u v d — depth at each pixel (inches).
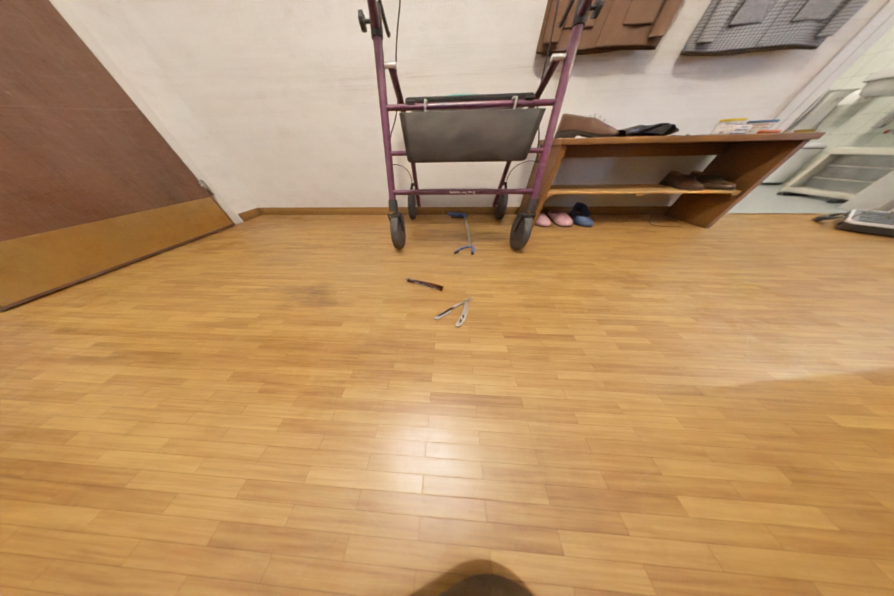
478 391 15.41
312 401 15.03
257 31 32.96
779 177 78.62
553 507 10.44
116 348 19.44
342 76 36.28
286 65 35.66
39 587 8.79
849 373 16.04
